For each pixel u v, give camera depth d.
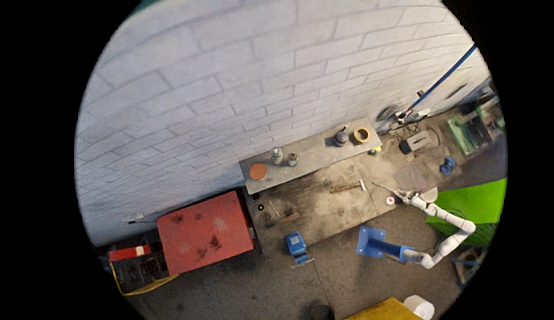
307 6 0.383
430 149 1.876
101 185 0.755
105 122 0.452
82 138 0.450
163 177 0.960
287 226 1.672
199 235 1.627
